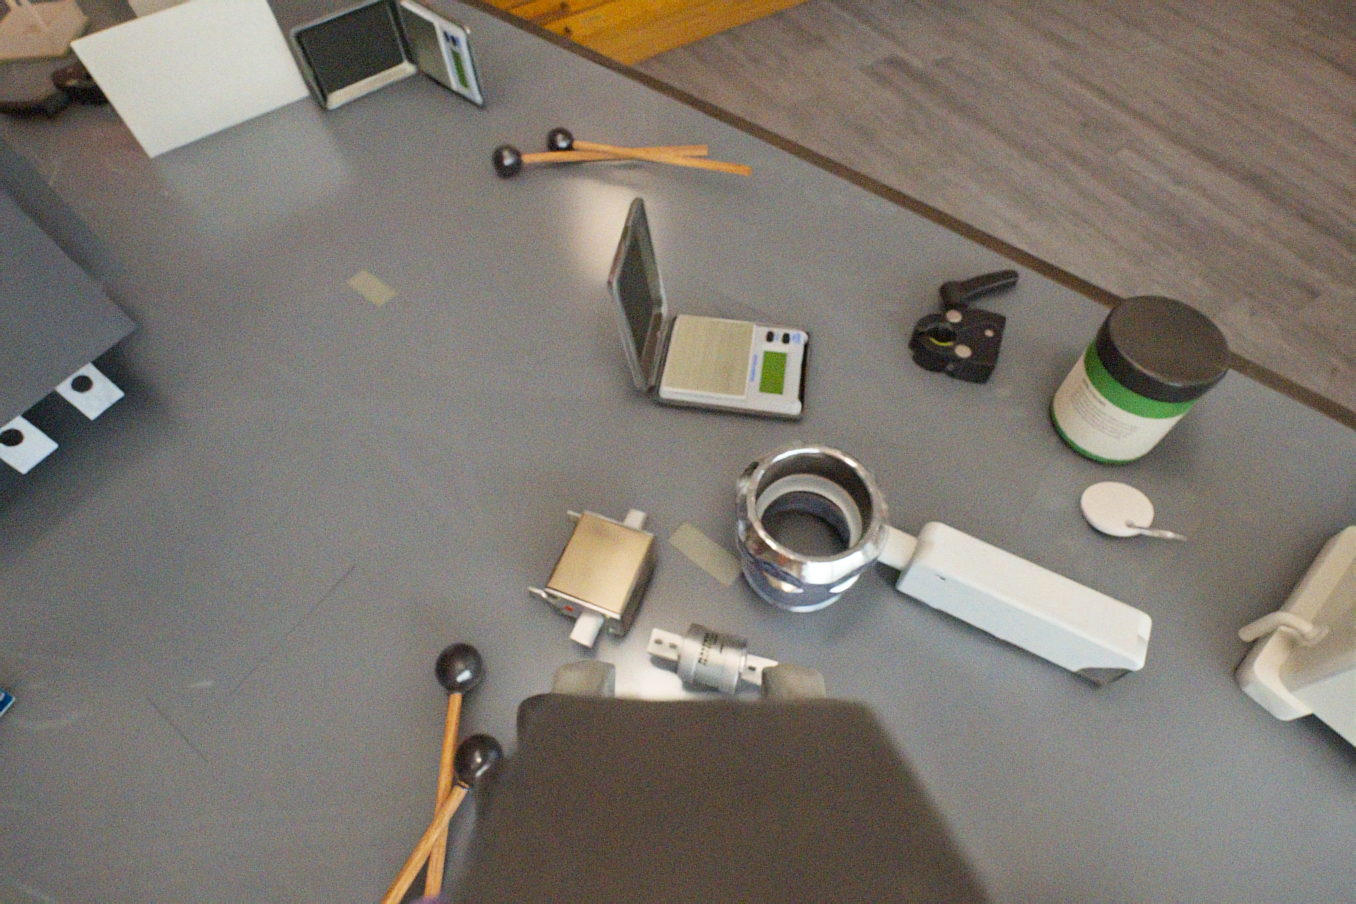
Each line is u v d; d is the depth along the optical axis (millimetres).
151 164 636
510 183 608
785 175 607
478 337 517
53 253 372
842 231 568
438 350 511
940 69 2199
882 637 395
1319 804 345
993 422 469
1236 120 2044
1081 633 347
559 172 615
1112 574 411
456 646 374
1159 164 1940
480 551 427
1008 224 1819
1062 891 329
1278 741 361
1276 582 406
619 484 450
